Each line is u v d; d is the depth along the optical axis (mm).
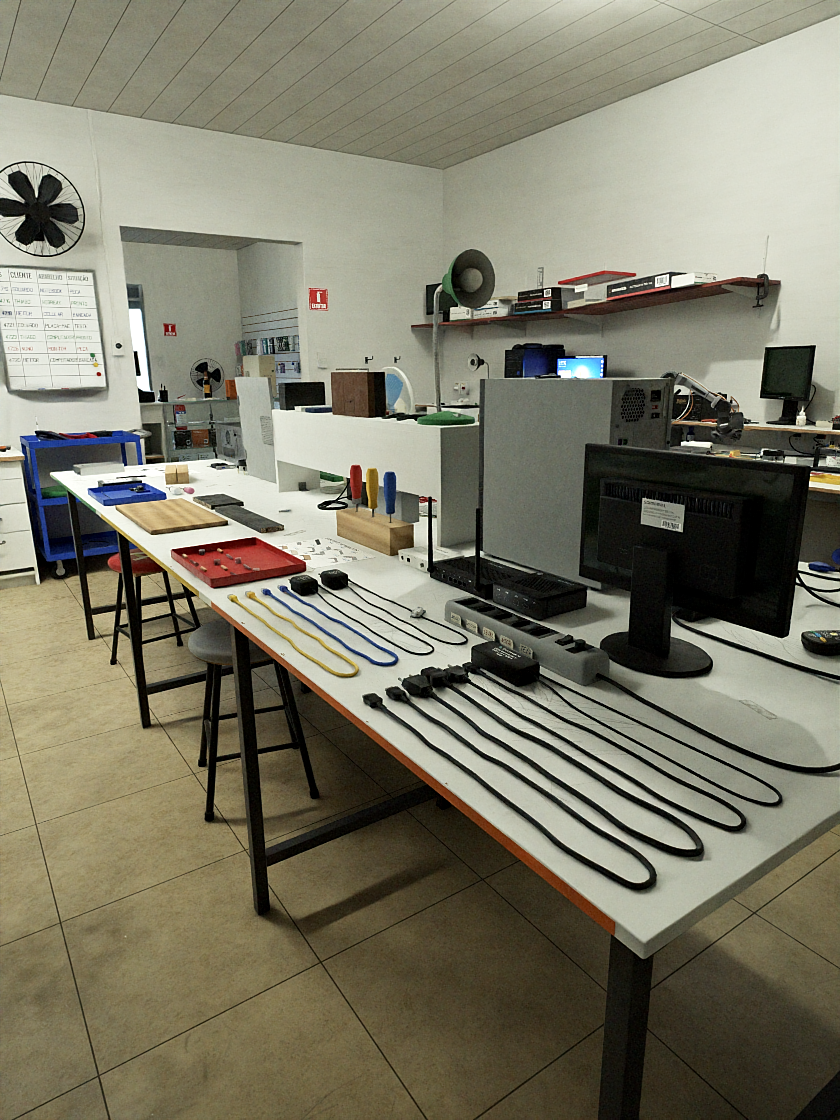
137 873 1816
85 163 4434
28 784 2214
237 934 1617
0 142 4175
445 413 1816
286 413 2454
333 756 2350
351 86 4077
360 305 5677
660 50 3660
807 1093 1249
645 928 578
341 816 2036
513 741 868
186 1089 1270
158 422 6646
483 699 978
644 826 706
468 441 1777
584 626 1245
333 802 2102
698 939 1586
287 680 2058
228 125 4704
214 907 1698
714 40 3554
